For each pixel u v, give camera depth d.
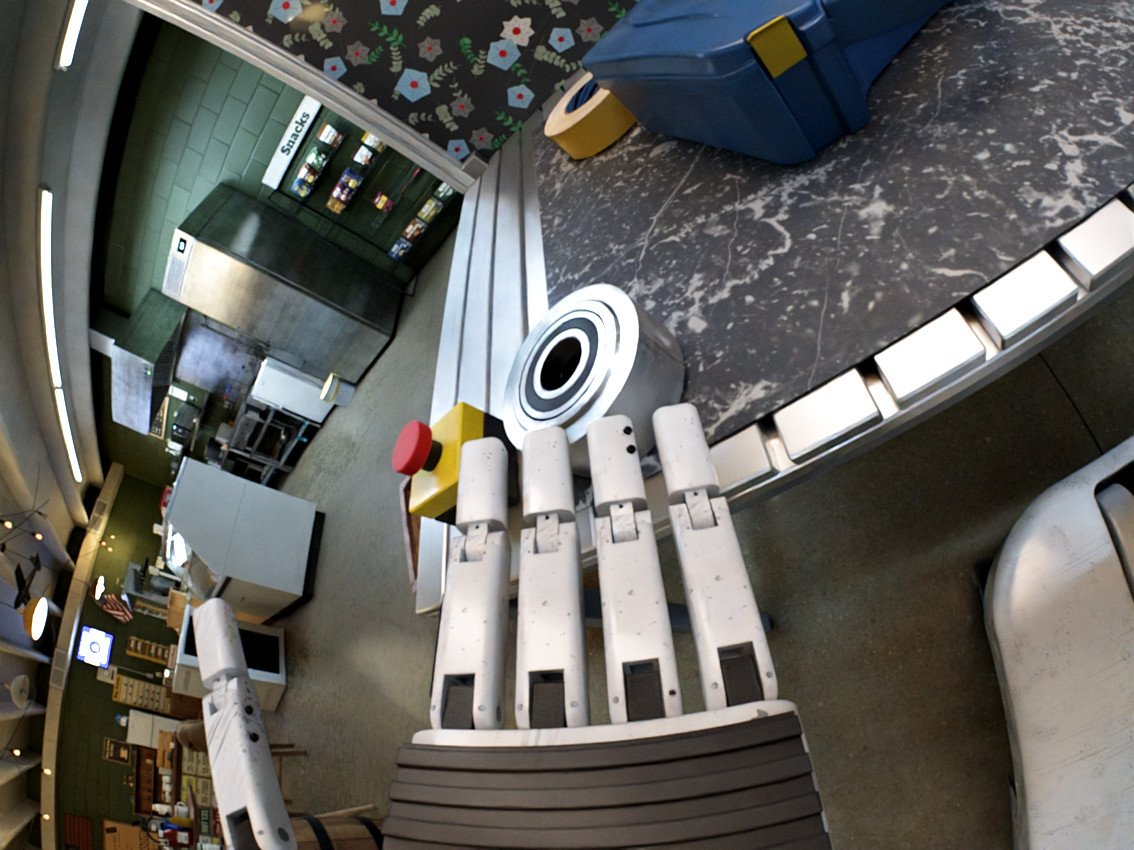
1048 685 0.239
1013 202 0.133
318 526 3.324
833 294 0.200
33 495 2.839
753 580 0.897
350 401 4.060
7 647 2.260
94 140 1.893
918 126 0.181
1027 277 0.127
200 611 0.113
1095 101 0.092
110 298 3.485
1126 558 0.212
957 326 0.150
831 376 0.189
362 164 3.043
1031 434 0.559
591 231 0.396
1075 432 0.490
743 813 0.051
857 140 0.212
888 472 0.762
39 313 2.131
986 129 0.147
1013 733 0.276
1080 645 0.228
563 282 0.396
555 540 0.117
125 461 5.939
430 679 1.589
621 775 0.062
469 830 0.056
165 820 1.345
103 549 5.402
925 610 0.617
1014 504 0.554
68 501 4.449
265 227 3.101
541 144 0.608
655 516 0.238
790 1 0.160
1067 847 0.134
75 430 4.316
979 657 0.511
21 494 2.715
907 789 0.494
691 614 0.095
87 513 5.394
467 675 0.093
